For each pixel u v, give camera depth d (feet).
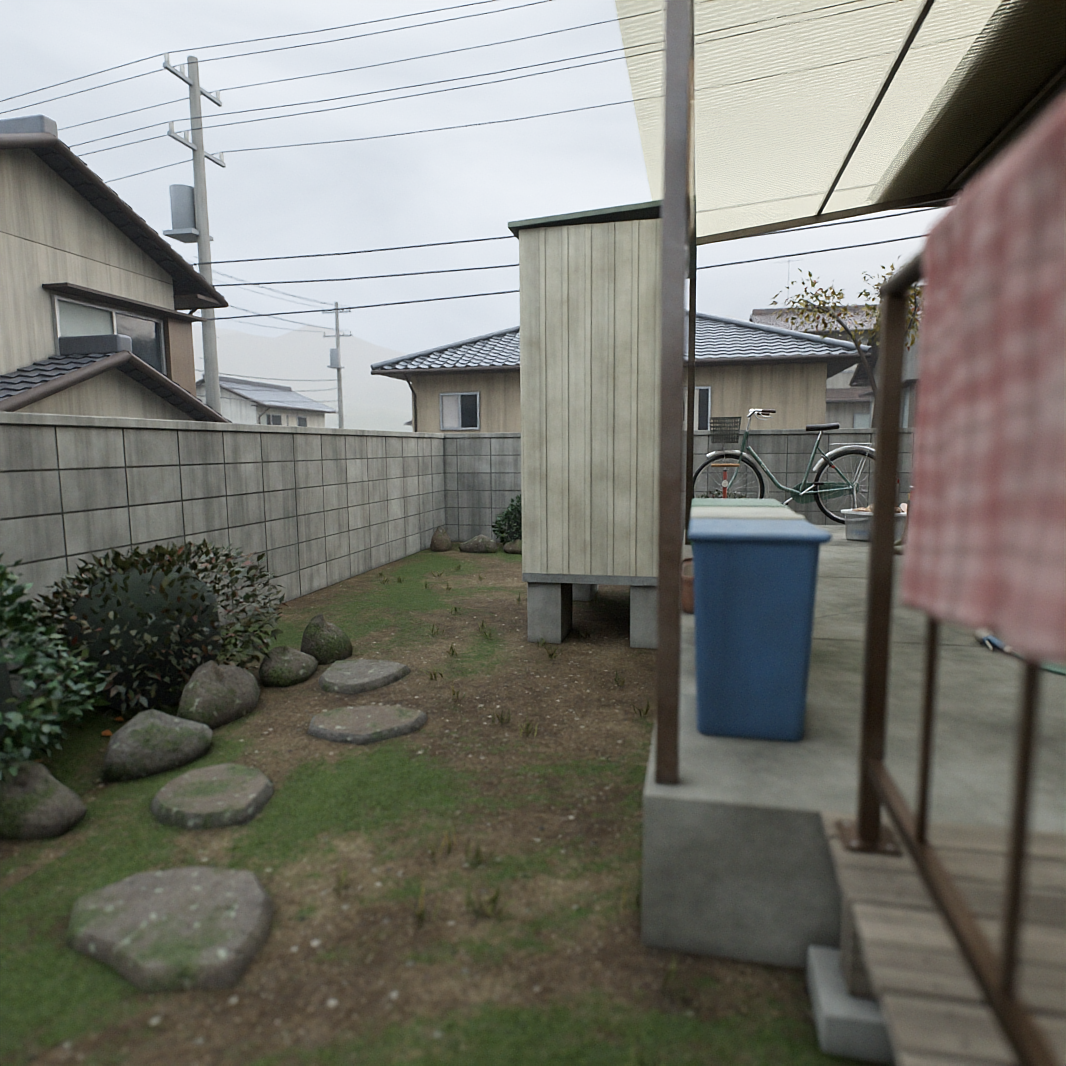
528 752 8.502
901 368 4.029
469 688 10.783
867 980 4.320
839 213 16.233
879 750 4.297
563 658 12.275
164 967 4.845
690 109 4.403
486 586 18.708
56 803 6.804
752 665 5.891
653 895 5.133
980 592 2.452
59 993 4.783
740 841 4.950
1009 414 2.220
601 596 17.339
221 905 5.499
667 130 4.674
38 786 6.912
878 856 4.248
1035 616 1.879
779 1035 4.394
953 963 3.366
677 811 5.022
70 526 11.106
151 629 9.657
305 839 6.646
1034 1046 2.239
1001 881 3.996
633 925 5.415
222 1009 4.634
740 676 5.926
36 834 6.699
